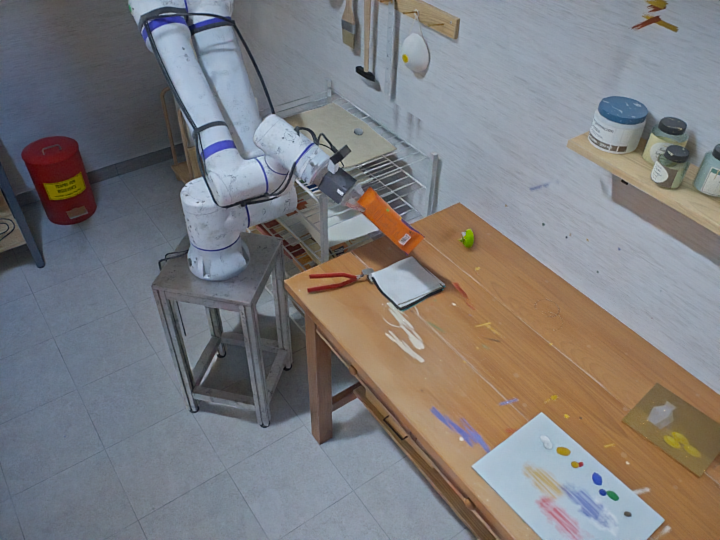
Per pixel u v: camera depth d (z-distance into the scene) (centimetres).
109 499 215.1
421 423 147.9
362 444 233.8
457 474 138.4
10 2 278.4
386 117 230.8
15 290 288.3
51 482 219.0
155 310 281.4
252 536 207.0
